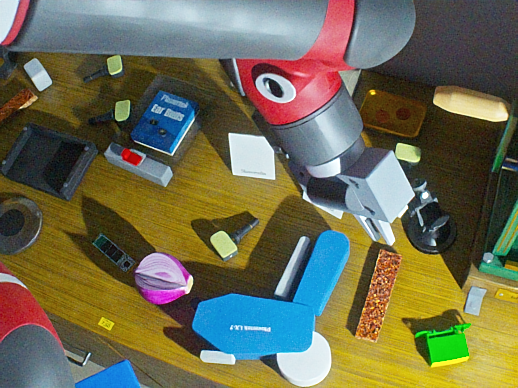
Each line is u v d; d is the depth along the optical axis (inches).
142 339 32.32
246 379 30.57
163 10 12.29
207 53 14.08
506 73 36.53
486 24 34.07
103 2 11.42
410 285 32.59
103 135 40.52
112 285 34.33
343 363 30.55
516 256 29.45
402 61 39.30
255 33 14.06
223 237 34.73
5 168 38.71
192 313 32.96
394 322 31.51
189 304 33.28
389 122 38.61
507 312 31.00
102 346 44.67
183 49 13.54
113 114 40.74
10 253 35.85
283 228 35.40
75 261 35.41
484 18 33.77
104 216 37.00
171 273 32.46
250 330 30.63
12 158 39.20
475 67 37.18
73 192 37.94
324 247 32.91
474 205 34.87
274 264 34.18
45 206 37.79
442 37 36.25
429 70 39.00
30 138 40.43
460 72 38.05
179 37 13.04
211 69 42.79
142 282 32.23
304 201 36.26
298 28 14.70
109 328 32.81
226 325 30.90
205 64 43.11
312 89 21.80
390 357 30.45
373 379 29.89
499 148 25.23
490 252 29.77
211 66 42.95
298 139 22.78
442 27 35.60
